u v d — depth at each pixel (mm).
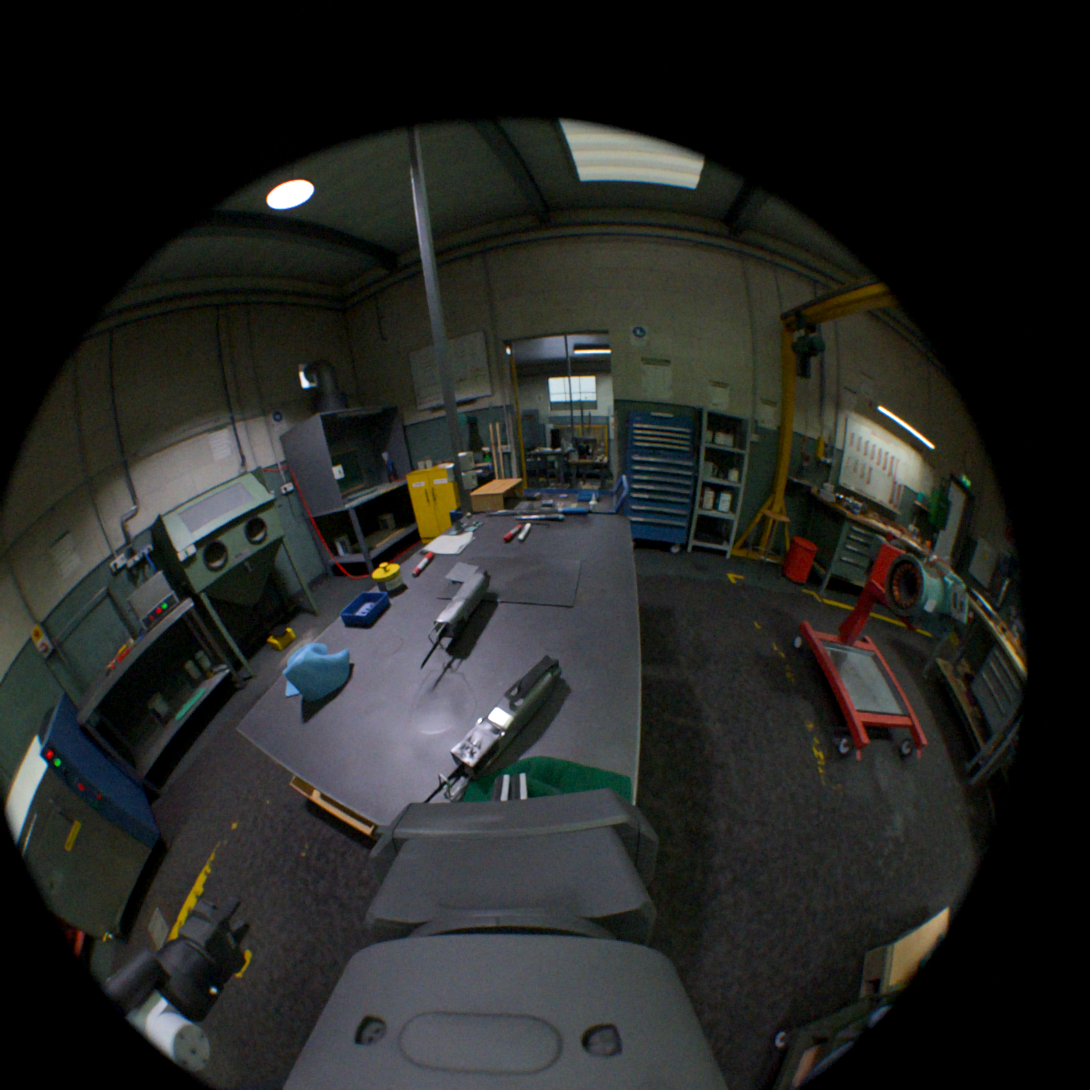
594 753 352
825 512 1729
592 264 1245
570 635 534
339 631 642
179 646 1587
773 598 1948
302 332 1662
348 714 445
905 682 941
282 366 1701
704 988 422
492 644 539
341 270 1315
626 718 385
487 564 798
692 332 1445
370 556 2899
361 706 456
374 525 3762
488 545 921
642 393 2077
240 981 403
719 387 1714
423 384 2587
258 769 1279
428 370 2457
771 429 1718
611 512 1128
